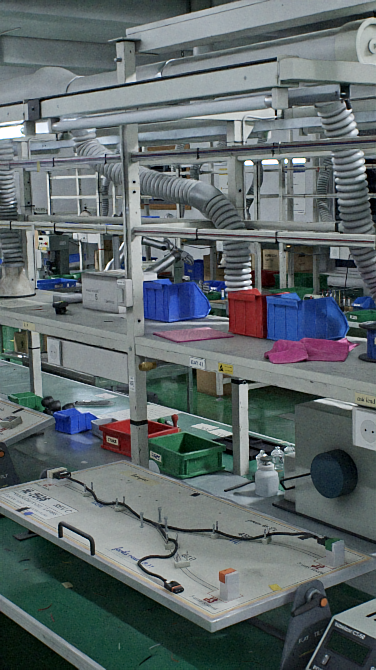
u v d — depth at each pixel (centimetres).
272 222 289.8
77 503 243.2
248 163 875.9
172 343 269.1
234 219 289.5
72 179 1412.2
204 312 316.9
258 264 784.6
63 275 983.4
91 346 303.4
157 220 336.8
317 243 219.7
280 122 297.7
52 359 321.9
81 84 315.3
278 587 190.1
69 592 228.4
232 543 213.8
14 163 330.7
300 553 207.2
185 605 183.2
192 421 387.4
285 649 185.6
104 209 993.9
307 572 197.1
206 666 192.1
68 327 313.1
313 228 276.3
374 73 192.1
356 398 214.4
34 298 384.3
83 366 308.0
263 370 238.7
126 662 194.6
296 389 229.8
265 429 683.0
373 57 223.9
